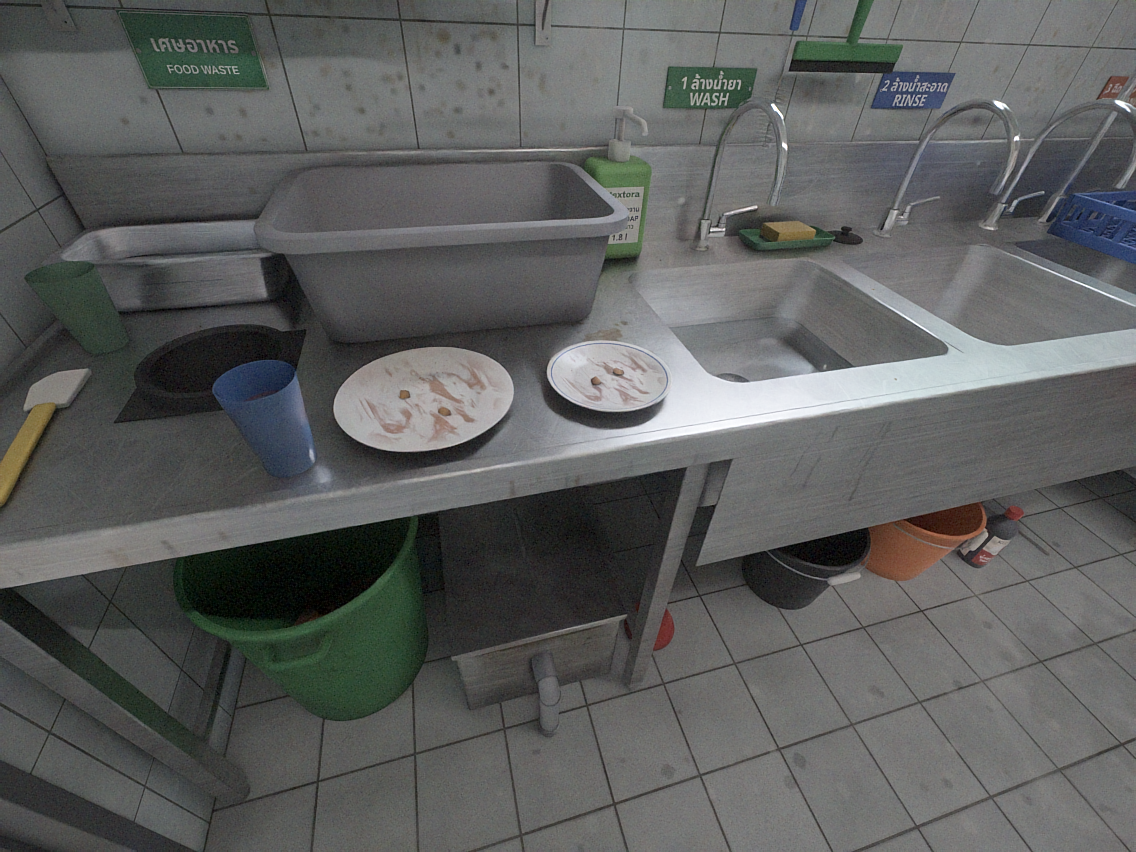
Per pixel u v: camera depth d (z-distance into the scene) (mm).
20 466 548
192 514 498
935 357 815
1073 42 1174
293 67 836
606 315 884
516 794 1051
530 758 1102
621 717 1173
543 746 1121
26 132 789
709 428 631
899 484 849
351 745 1108
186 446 591
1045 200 1421
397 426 625
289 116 875
